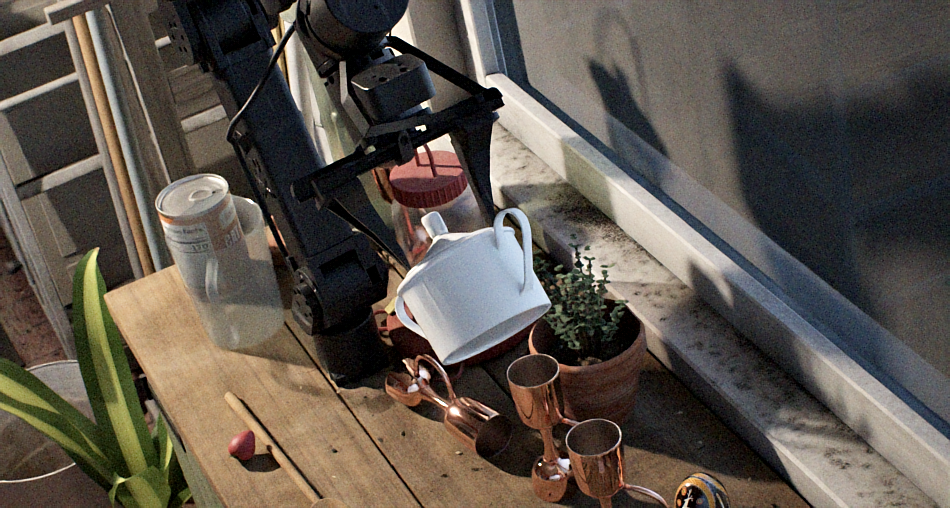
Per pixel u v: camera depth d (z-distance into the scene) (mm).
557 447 1523
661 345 1578
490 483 1500
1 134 2774
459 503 1487
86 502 2551
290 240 1576
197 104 2900
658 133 1641
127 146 2366
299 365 1686
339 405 1625
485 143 1294
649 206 1642
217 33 1512
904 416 1345
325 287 1562
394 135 1276
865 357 1439
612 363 1459
